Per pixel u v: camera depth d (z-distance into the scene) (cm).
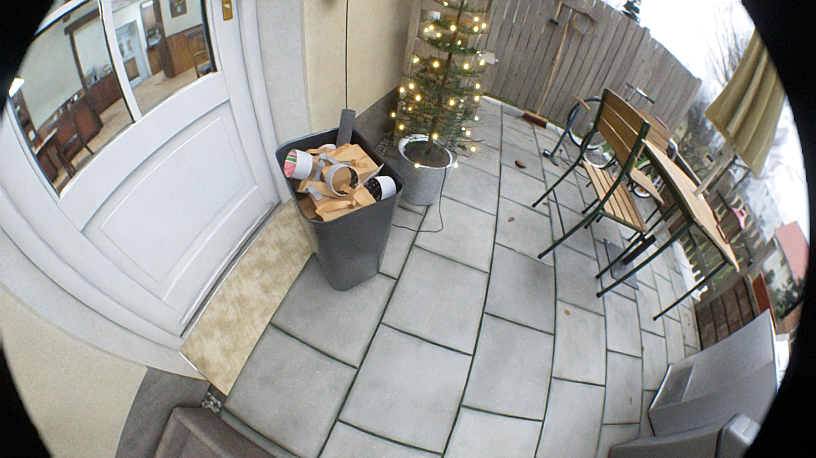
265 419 58.9
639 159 192.2
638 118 53.2
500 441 61.9
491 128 202.5
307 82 67.1
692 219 49.0
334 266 71.9
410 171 111.3
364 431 63.0
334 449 57.1
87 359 15.3
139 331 44.6
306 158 61.6
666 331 89.3
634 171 120.7
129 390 25.7
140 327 45.1
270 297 87.2
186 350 65.5
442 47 67.8
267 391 65.3
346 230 59.2
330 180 57.2
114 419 17.5
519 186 152.0
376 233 69.8
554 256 118.2
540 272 110.2
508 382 76.6
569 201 152.3
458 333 88.2
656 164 78.0
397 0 89.5
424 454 59.0
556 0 137.3
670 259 134.8
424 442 61.8
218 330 74.3
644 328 91.5
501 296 100.0
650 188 110.3
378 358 79.4
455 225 122.2
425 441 62.0
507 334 89.1
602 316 96.6
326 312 87.4
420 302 94.9
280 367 71.7
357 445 59.1
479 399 72.4
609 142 76.6
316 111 79.4
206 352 67.8
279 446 54.3
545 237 125.8
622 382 72.5
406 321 89.3
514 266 110.8
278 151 66.5
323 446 57.6
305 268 97.5
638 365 77.2
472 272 106.2
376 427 64.0
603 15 121.9
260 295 86.9
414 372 77.5
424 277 102.1
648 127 48.1
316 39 59.4
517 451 58.7
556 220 136.6
